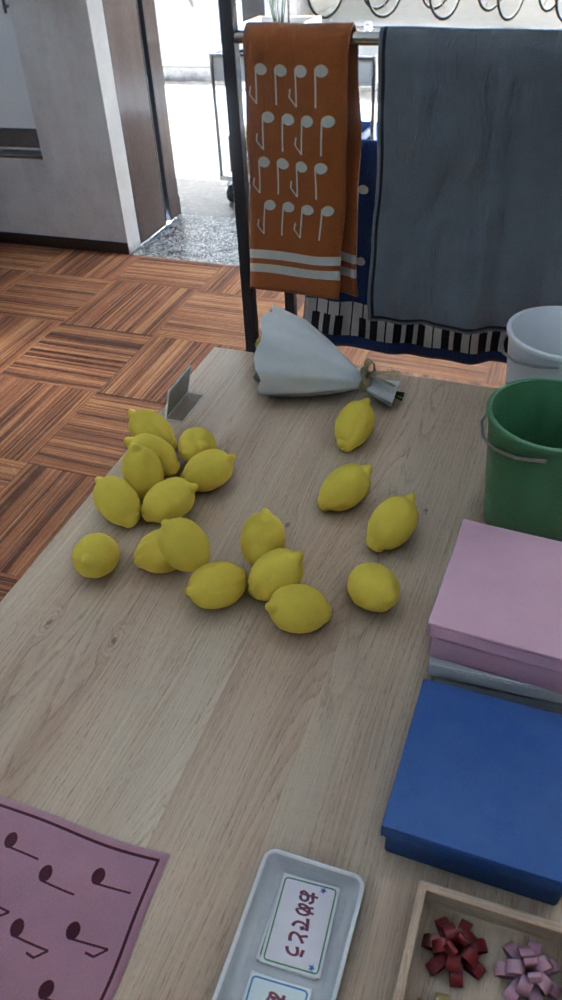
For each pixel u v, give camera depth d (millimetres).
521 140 1209
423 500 1118
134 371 2854
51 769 802
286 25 1231
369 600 910
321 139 1304
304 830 741
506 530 887
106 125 3349
